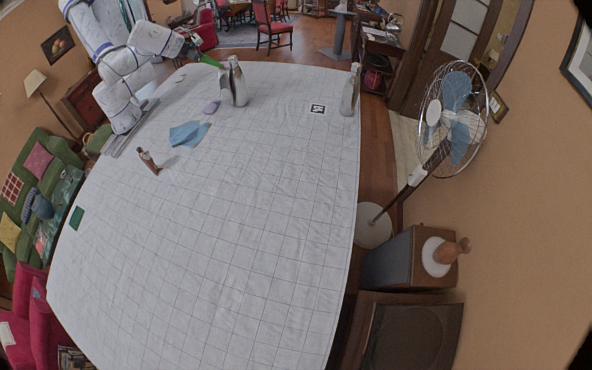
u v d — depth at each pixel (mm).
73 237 519
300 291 482
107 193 646
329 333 414
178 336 393
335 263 521
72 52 1268
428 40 1419
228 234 571
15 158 759
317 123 816
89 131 2138
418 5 1044
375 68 1829
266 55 2797
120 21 467
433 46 1193
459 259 587
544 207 211
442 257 517
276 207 617
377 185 1525
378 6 2516
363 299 576
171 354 355
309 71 1070
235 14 3662
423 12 1003
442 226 787
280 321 438
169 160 728
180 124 845
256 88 973
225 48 3173
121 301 422
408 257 620
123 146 778
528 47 184
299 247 549
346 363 451
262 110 868
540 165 240
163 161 727
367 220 1320
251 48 3074
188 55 547
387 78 2168
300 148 742
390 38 1467
